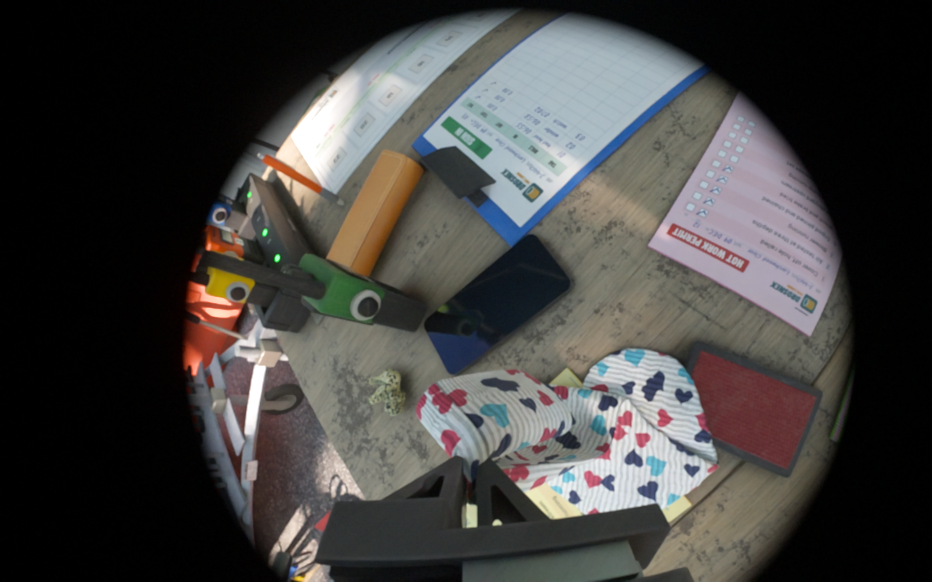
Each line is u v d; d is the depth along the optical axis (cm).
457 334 29.3
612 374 24.1
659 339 23.6
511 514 10.4
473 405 13.6
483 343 28.1
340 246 33.3
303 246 39.6
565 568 6.1
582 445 21.7
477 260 30.6
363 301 23.3
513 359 27.9
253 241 37.9
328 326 37.6
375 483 31.9
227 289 29.0
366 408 33.6
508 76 31.7
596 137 26.9
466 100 33.5
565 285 26.0
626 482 22.1
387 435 32.0
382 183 32.2
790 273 20.3
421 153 35.0
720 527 20.3
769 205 21.2
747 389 19.8
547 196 28.0
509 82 31.5
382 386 30.2
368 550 6.1
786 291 20.3
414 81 38.2
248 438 101.7
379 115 39.7
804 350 19.7
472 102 33.1
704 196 23.2
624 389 23.6
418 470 30.1
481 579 5.9
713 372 20.8
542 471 15.7
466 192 28.9
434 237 32.9
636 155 26.0
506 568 6.1
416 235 33.9
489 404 14.0
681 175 24.3
